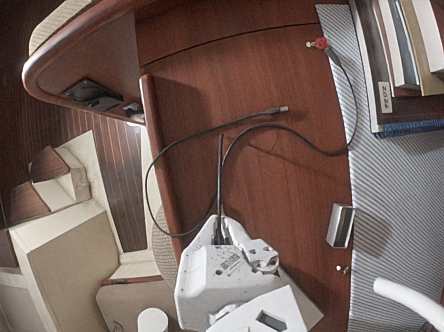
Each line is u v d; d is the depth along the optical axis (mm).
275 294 80
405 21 205
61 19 236
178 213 294
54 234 614
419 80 212
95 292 758
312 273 297
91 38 257
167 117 284
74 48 255
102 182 1028
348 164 283
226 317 77
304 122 280
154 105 266
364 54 257
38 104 1006
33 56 215
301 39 271
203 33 274
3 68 989
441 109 246
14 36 967
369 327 304
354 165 281
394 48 226
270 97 279
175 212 275
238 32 273
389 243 289
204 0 270
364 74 268
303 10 267
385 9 221
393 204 284
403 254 291
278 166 286
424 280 295
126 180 1026
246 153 285
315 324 305
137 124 905
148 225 1038
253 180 288
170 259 482
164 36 275
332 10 263
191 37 275
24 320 469
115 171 1024
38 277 465
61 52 232
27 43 973
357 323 303
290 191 288
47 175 864
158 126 270
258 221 292
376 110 253
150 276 818
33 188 673
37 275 463
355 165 281
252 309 77
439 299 301
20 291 454
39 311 457
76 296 628
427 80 207
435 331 296
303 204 289
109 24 248
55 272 556
